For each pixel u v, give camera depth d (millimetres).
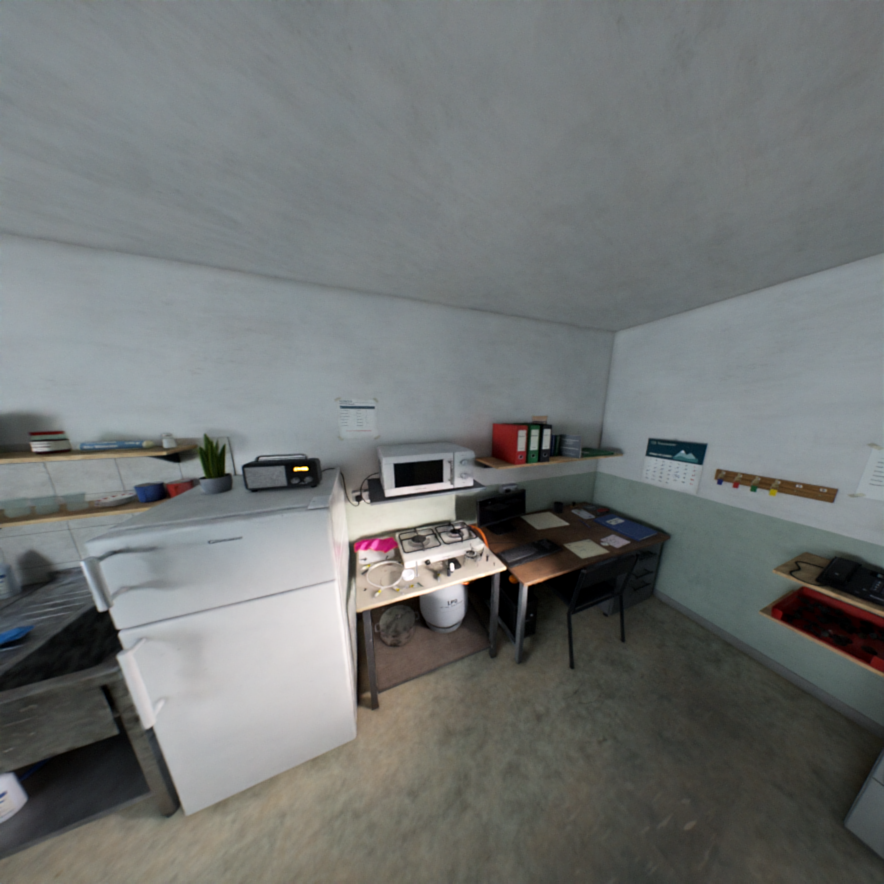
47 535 999
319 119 500
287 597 787
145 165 594
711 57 413
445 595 1315
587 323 1711
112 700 726
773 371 1208
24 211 730
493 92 458
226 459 1167
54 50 403
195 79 439
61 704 650
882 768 717
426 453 1162
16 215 745
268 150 560
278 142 543
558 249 912
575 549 1450
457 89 454
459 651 1290
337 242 870
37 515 882
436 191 667
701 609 1550
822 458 1099
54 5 358
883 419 964
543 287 1199
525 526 1735
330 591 835
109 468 1026
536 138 536
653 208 725
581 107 481
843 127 517
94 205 710
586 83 446
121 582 627
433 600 1321
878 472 982
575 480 2090
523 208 724
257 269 1037
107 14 366
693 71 430
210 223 780
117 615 637
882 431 968
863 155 574
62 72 429
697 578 1557
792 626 998
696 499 1529
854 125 513
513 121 504
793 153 569
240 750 832
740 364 1309
